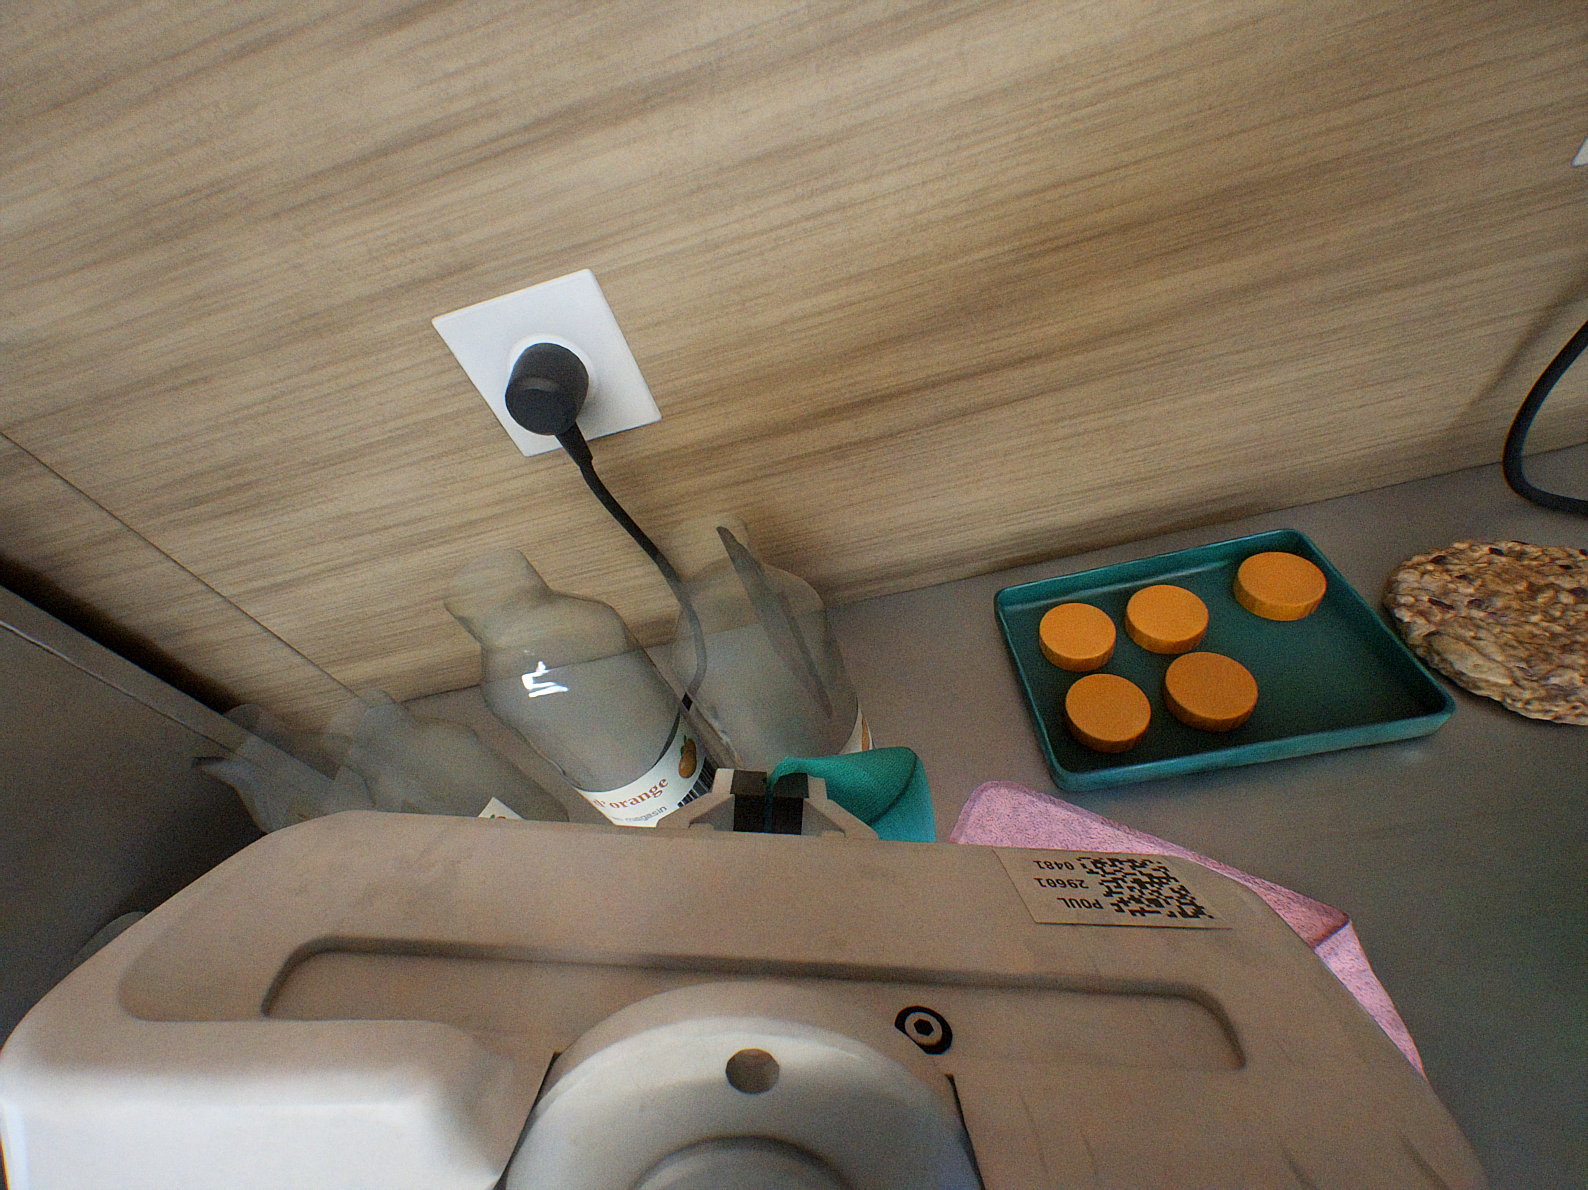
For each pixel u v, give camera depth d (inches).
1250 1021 3.86
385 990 3.85
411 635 18.59
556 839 5.24
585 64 9.63
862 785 7.26
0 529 15.19
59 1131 2.77
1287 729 12.99
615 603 18.05
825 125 10.32
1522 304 13.06
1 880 14.26
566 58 9.57
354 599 17.43
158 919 3.92
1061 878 5.10
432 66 9.56
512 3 9.11
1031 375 13.65
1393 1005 10.04
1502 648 12.44
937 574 17.85
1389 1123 3.28
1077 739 13.91
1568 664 11.95
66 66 9.36
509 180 10.65
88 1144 2.77
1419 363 13.90
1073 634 15.04
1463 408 14.79
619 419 13.83
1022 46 9.73
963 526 16.62
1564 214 11.85
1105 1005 4.05
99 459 13.99
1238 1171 3.02
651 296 12.10
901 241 11.62
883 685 16.33
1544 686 11.87
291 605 17.48
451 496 15.15
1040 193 11.18
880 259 11.83
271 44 9.30
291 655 18.96
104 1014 3.14
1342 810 11.92
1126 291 12.47
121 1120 2.75
